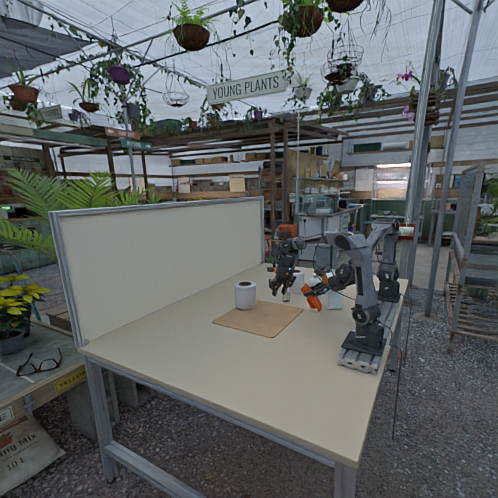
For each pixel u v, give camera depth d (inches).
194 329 49.44
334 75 104.13
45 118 193.30
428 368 80.50
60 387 50.13
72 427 63.13
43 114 193.22
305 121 168.67
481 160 234.20
